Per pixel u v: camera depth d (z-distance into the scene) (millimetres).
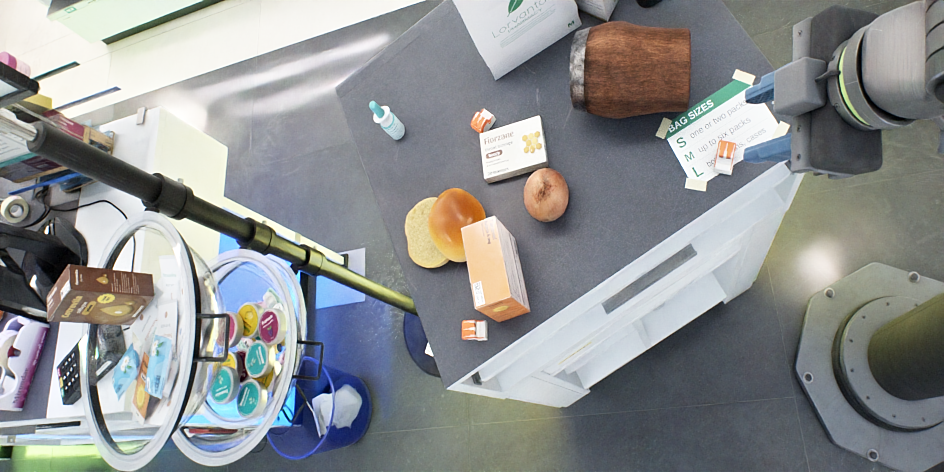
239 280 1929
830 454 1569
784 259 1737
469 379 1027
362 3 2604
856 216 1701
